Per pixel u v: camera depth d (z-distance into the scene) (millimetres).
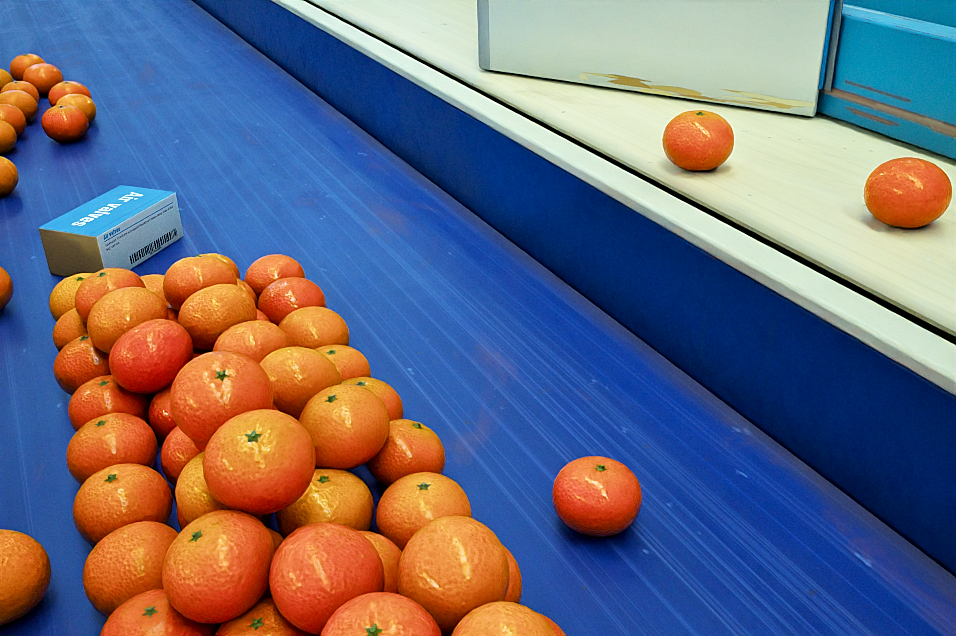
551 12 1037
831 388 630
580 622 540
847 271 645
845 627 532
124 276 761
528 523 614
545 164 906
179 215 1016
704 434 693
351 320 856
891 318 594
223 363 550
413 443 619
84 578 535
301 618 466
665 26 972
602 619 542
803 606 547
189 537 488
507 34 1079
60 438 709
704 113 804
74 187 1168
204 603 471
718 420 708
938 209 679
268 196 1125
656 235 769
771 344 674
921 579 563
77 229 923
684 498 632
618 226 817
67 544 608
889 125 864
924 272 641
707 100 980
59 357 733
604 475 584
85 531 579
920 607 544
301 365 626
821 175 802
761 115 950
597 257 860
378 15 1421
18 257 993
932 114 821
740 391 718
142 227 965
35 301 904
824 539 594
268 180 1172
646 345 805
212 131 1349
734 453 673
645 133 910
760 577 567
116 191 1010
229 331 676
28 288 929
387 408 665
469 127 1038
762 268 661
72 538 613
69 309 819
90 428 638
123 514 575
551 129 1139
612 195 808
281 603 469
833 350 620
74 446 632
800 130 906
